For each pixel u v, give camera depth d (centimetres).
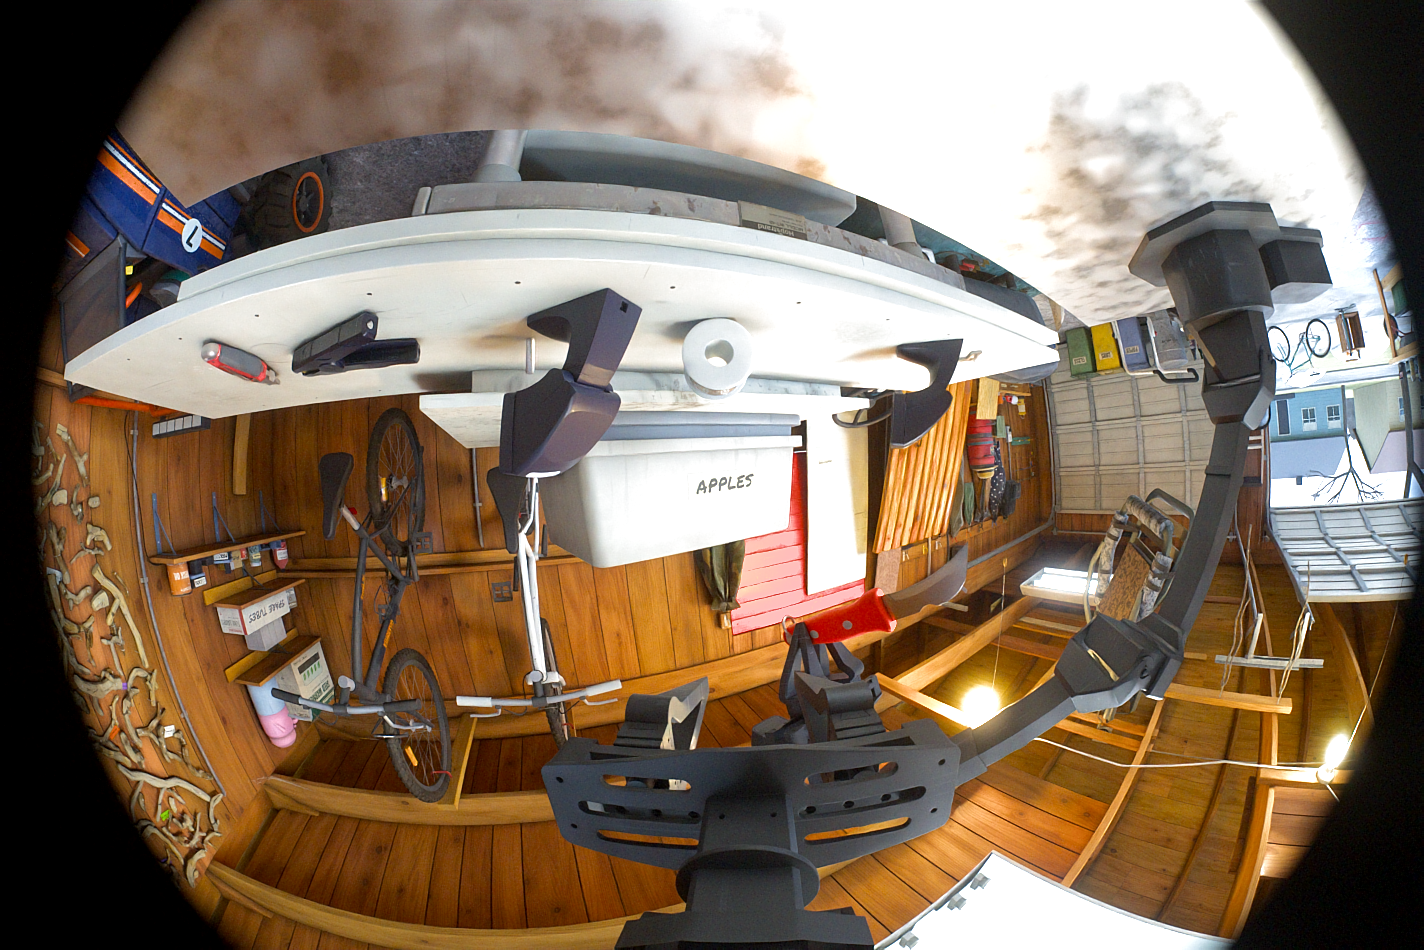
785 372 68.4
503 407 32.5
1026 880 48.0
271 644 90.5
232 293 12.0
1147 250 20.5
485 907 62.3
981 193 21.1
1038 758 191.6
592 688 111.6
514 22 7.8
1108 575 145.0
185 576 42.5
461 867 78.3
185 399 18.7
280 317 17.7
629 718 14.4
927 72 11.7
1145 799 94.4
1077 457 378.5
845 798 10.0
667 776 10.4
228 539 84.5
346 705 61.0
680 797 10.3
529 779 147.3
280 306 16.5
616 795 10.4
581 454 37.1
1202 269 15.5
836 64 12.2
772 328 44.6
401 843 76.7
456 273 22.6
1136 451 301.5
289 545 132.9
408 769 79.7
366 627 152.3
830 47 11.2
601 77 12.2
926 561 323.9
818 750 10.3
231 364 16.9
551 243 24.1
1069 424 386.6
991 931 38.2
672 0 8.5
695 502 71.5
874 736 12.0
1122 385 312.5
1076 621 232.9
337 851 51.8
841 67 12.4
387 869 58.8
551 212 23.0
